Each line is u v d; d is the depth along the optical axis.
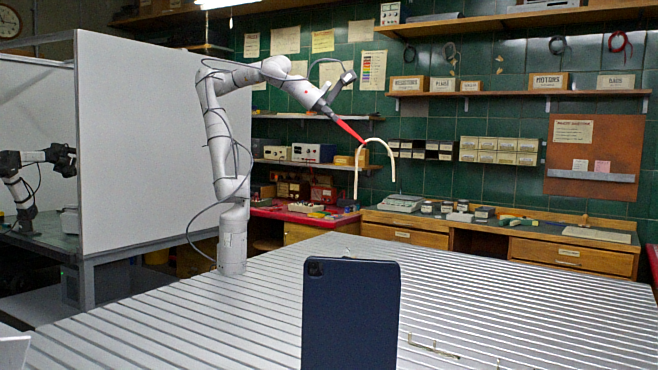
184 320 1.137
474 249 2.965
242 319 1.157
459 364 0.967
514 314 1.250
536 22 2.578
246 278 1.475
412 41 3.090
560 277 1.600
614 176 2.481
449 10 2.939
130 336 1.040
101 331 1.063
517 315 1.244
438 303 1.314
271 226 3.899
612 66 2.484
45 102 2.929
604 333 1.143
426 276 1.562
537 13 2.405
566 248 2.262
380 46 3.221
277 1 3.418
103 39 2.011
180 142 2.433
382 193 3.305
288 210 3.083
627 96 2.458
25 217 2.400
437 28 2.819
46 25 3.961
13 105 2.770
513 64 2.758
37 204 2.944
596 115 2.531
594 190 2.566
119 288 2.887
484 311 1.271
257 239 3.748
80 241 2.031
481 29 2.801
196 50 3.943
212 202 2.676
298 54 3.605
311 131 3.597
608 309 1.309
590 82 2.547
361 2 3.272
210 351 0.995
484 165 2.901
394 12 2.864
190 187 2.522
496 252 2.891
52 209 3.029
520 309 1.288
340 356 0.851
